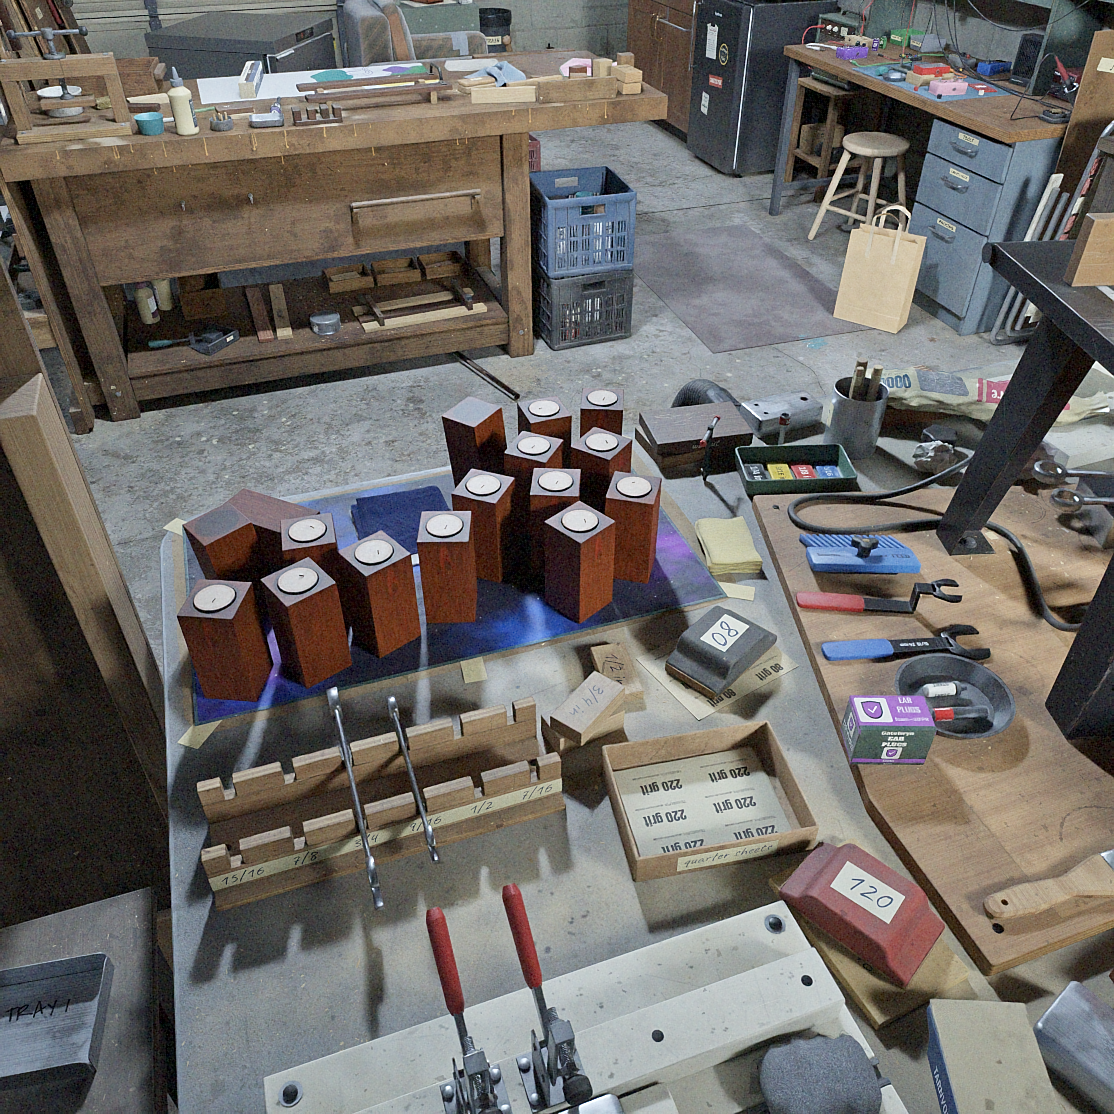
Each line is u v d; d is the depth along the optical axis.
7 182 2.628
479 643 1.035
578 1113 0.622
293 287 3.631
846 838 0.844
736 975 0.697
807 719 0.953
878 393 1.320
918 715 0.866
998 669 0.980
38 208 2.982
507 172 3.105
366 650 1.026
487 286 3.708
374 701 0.971
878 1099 0.639
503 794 0.843
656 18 5.491
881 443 1.359
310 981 0.742
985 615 1.045
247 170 2.863
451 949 0.627
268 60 4.221
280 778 0.838
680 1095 0.658
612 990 0.716
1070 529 1.168
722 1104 0.654
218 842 0.830
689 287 4.032
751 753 0.910
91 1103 0.778
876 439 1.320
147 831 1.359
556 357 3.535
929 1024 0.693
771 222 4.656
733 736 0.908
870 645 0.999
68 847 1.325
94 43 6.104
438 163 3.039
